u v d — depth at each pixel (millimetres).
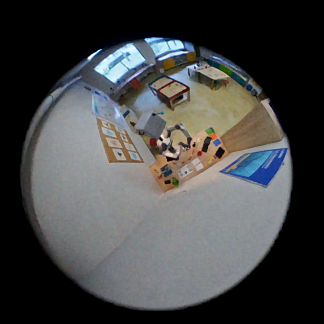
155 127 511
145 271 155
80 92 586
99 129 880
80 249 184
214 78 721
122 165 1019
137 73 1496
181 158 1417
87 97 810
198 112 1769
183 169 1429
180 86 1300
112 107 1753
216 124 1629
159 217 646
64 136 370
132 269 173
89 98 872
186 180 1437
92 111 839
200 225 293
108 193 638
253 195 169
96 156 697
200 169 1305
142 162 1572
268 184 102
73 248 149
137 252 295
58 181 270
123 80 1714
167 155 1019
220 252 109
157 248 284
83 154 554
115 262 227
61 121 313
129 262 223
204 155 1239
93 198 488
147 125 467
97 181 594
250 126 336
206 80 1181
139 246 348
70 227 222
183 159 1405
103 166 732
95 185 558
